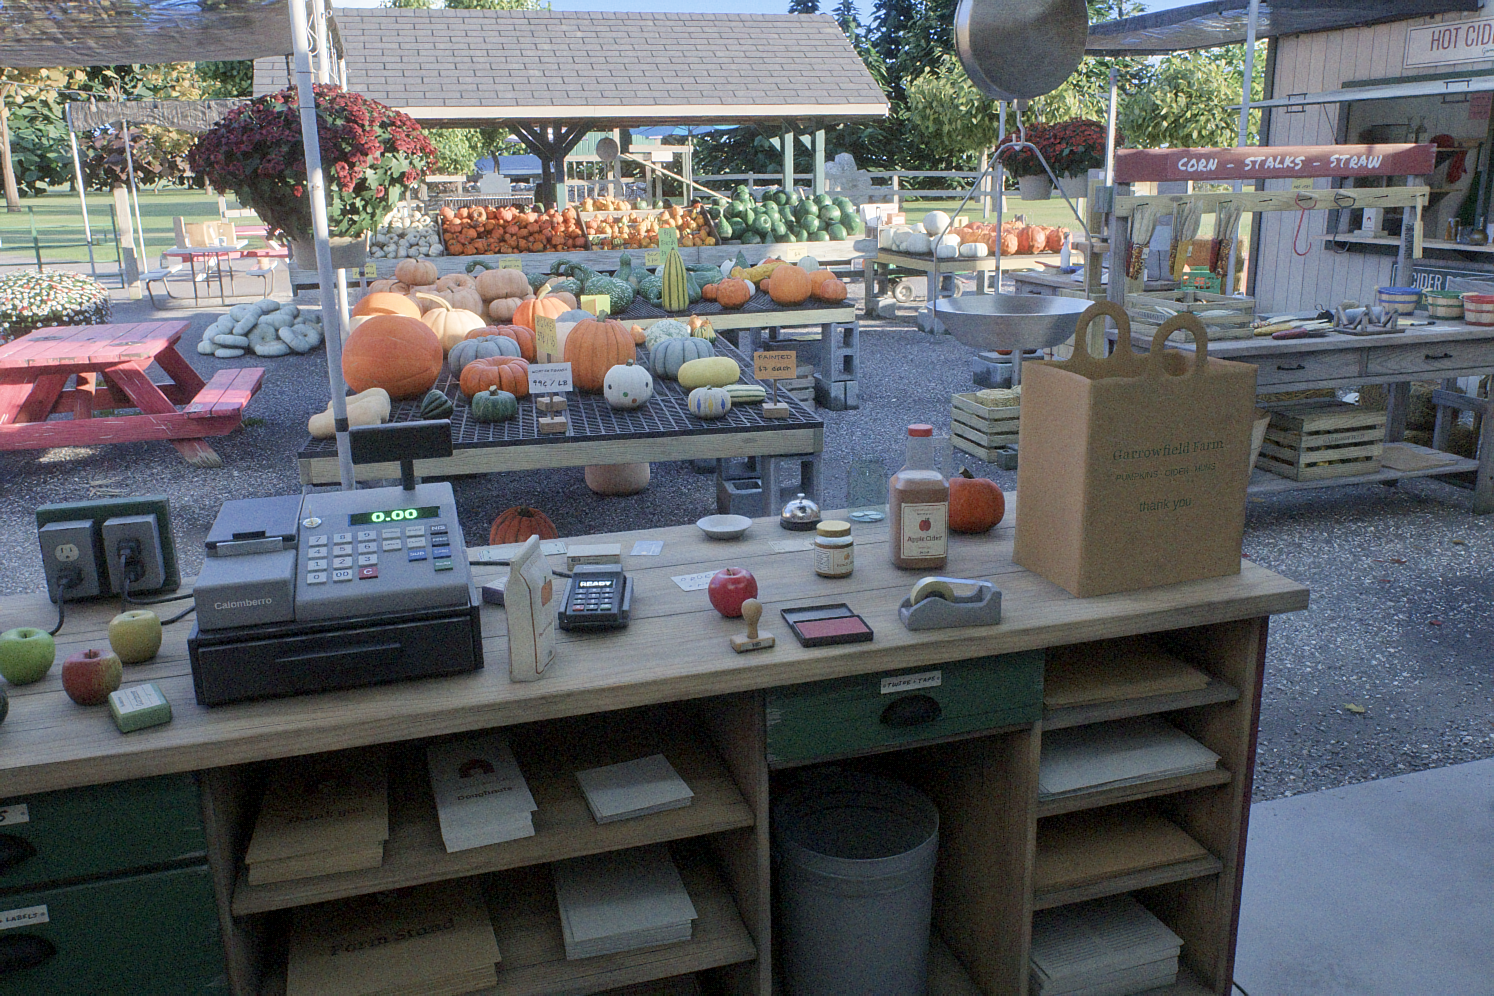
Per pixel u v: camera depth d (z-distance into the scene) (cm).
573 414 454.9
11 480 660.3
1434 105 963.2
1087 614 187.6
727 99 1080.8
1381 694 367.4
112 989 159.7
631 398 453.4
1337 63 856.4
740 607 186.8
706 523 233.3
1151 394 190.1
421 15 1115.6
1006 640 182.3
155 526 201.0
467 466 413.4
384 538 176.8
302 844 171.6
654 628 185.6
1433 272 792.2
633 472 597.0
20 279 996.8
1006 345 225.7
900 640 179.0
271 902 166.1
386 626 163.5
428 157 416.7
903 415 779.5
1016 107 223.6
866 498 591.7
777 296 774.7
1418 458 552.6
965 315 223.2
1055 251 1152.8
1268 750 334.5
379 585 166.4
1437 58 774.2
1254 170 535.6
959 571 208.4
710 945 192.1
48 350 649.0
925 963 216.8
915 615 181.8
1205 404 194.1
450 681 167.9
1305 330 498.7
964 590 199.2
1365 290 850.8
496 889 208.2
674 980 218.1
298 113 403.1
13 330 997.5
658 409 460.4
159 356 747.8
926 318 1142.0
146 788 154.5
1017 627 183.0
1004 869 208.8
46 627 191.1
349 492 194.8
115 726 156.3
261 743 153.7
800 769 249.4
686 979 218.3
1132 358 210.5
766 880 187.1
